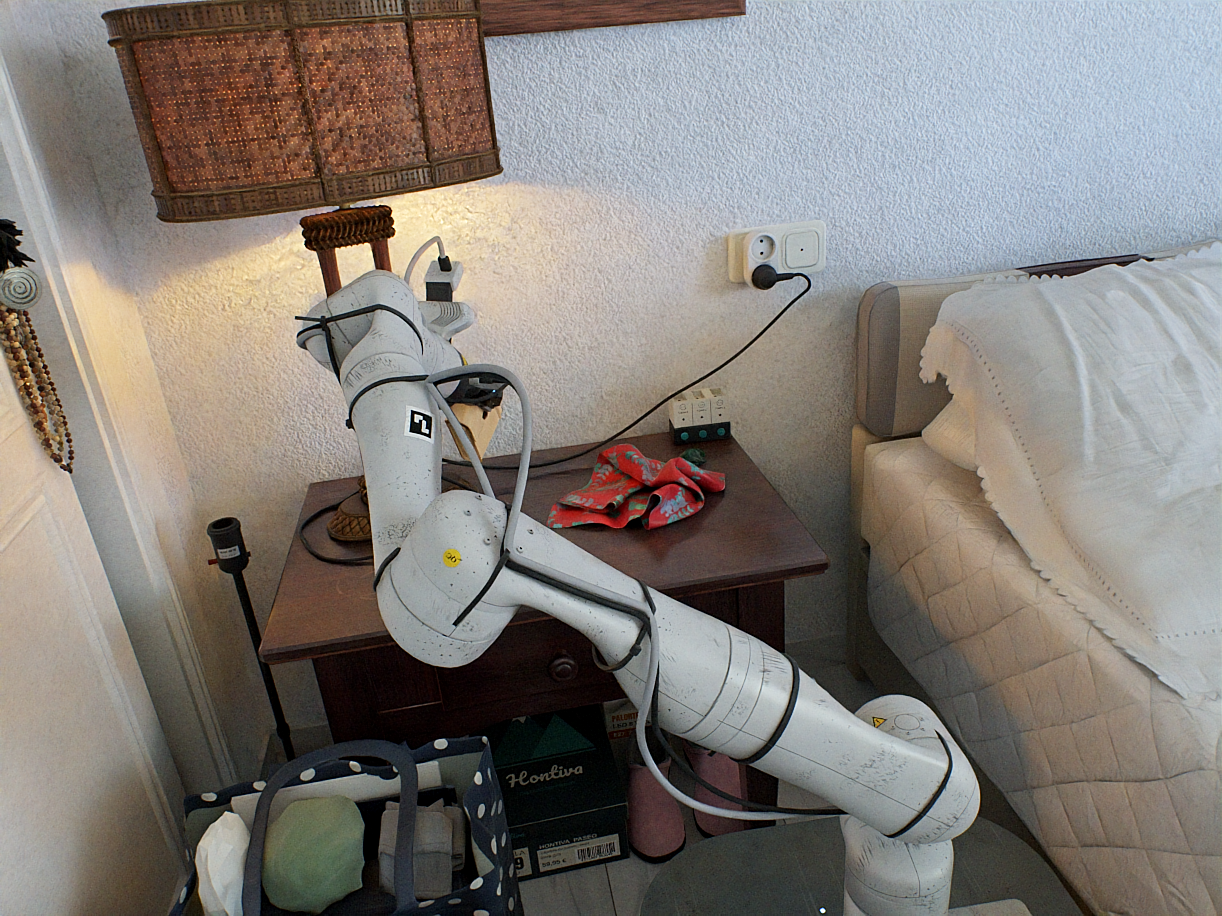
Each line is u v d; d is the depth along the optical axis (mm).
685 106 1392
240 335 1417
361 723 1180
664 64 1363
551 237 1436
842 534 1752
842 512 1732
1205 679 926
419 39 1071
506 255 1436
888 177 1488
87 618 1125
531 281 1459
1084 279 1233
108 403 1188
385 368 745
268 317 1413
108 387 1186
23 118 1063
